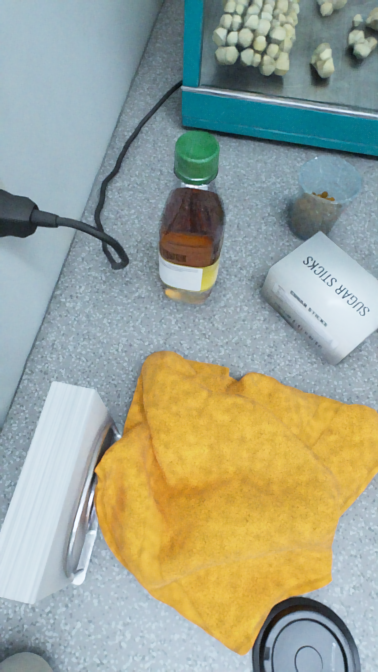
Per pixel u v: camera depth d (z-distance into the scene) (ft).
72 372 1.574
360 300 1.497
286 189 1.962
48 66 1.346
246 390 1.379
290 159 2.042
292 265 1.553
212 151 1.110
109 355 1.604
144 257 1.792
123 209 1.898
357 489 1.372
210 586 1.239
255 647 1.218
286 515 1.172
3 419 1.504
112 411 1.515
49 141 1.451
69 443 1.057
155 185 1.959
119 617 1.258
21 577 0.935
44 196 1.492
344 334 1.440
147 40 2.421
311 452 1.278
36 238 1.492
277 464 1.259
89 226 1.084
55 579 1.059
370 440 1.409
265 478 1.265
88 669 1.205
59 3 1.340
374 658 1.226
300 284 1.520
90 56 1.660
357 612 1.273
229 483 1.260
